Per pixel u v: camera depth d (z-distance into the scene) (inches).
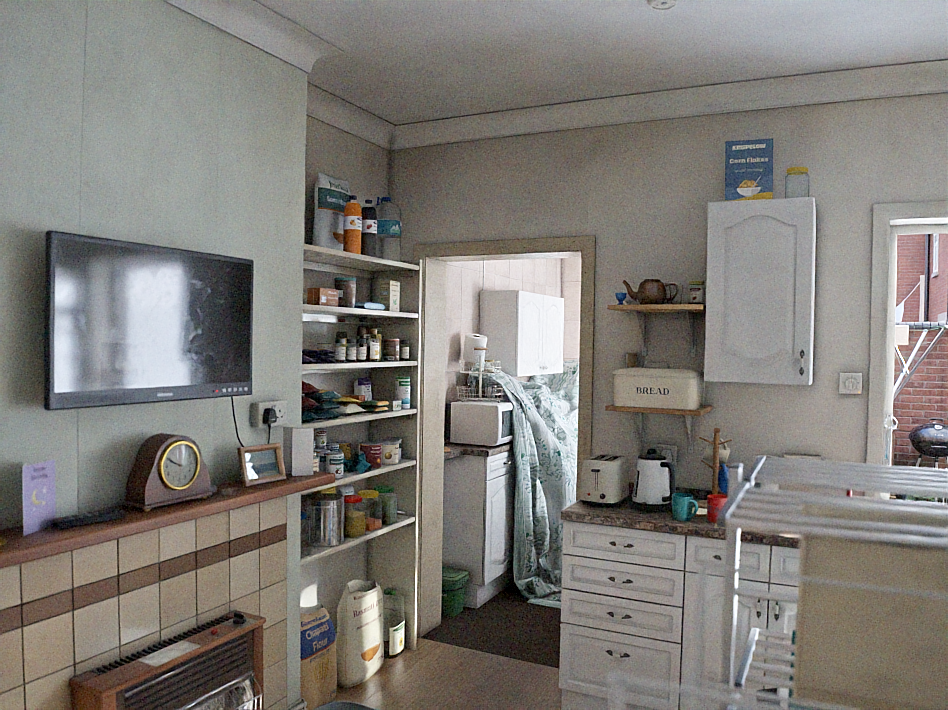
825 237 118.52
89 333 74.82
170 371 84.44
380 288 139.95
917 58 107.32
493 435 173.89
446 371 181.18
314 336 135.13
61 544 67.72
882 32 98.97
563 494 185.15
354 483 147.54
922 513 44.49
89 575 77.92
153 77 85.07
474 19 99.73
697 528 108.41
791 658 60.60
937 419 273.87
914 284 675.66
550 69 117.91
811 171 119.29
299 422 110.93
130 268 79.11
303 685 117.58
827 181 118.23
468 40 106.94
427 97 132.91
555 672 138.29
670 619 111.23
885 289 114.28
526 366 197.23
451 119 145.21
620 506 121.46
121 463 82.83
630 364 131.06
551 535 186.82
